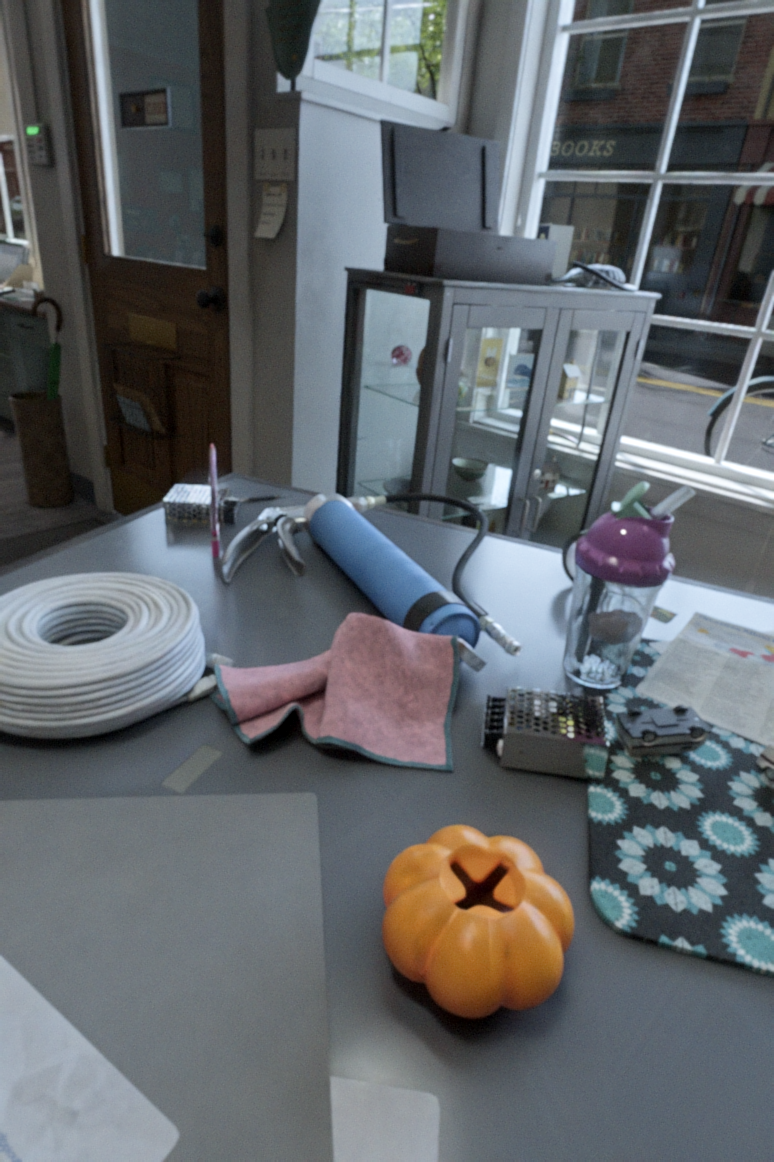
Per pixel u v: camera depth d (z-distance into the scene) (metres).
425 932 0.311
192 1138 0.267
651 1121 0.287
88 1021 0.303
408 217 1.705
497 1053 0.307
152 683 0.470
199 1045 0.298
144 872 0.376
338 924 0.359
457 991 0.297
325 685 0.516
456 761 0.482
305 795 0.438
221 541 0.788
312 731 0.491
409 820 0.428
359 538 0.690
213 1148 0.264
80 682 0.443
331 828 0.417
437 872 0.333
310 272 1.900
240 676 0.526
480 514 0.788
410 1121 0.279
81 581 0.555
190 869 0.380
